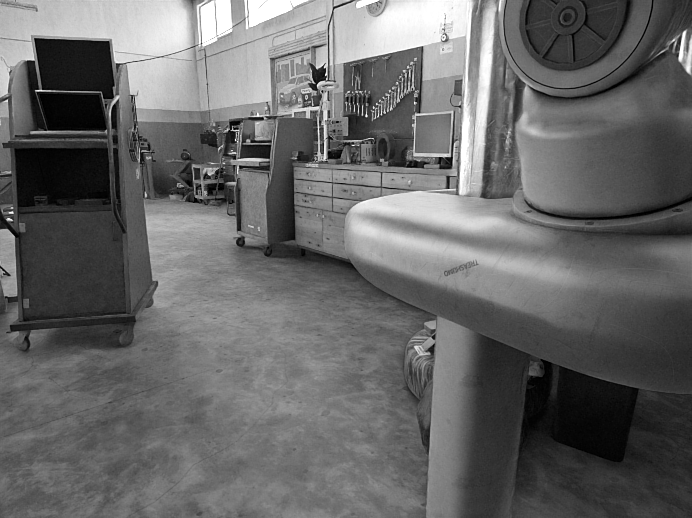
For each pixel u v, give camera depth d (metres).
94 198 2.629
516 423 0.708
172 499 1.391
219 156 10.105
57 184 2.781
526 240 0.347
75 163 2.773
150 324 2.758
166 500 1.387
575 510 1.346
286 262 4.224
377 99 4.131
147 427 1.747
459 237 0.396
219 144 9.190
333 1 4.387
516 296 0.348
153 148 10.021
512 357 0.660
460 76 3.443
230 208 7.898
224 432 1.716
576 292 0.310
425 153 3.370
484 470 0.687
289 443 1.652
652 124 0.292
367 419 1.796
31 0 8.192
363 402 1.915
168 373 2.162
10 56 8.156
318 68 6.579
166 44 9.778
